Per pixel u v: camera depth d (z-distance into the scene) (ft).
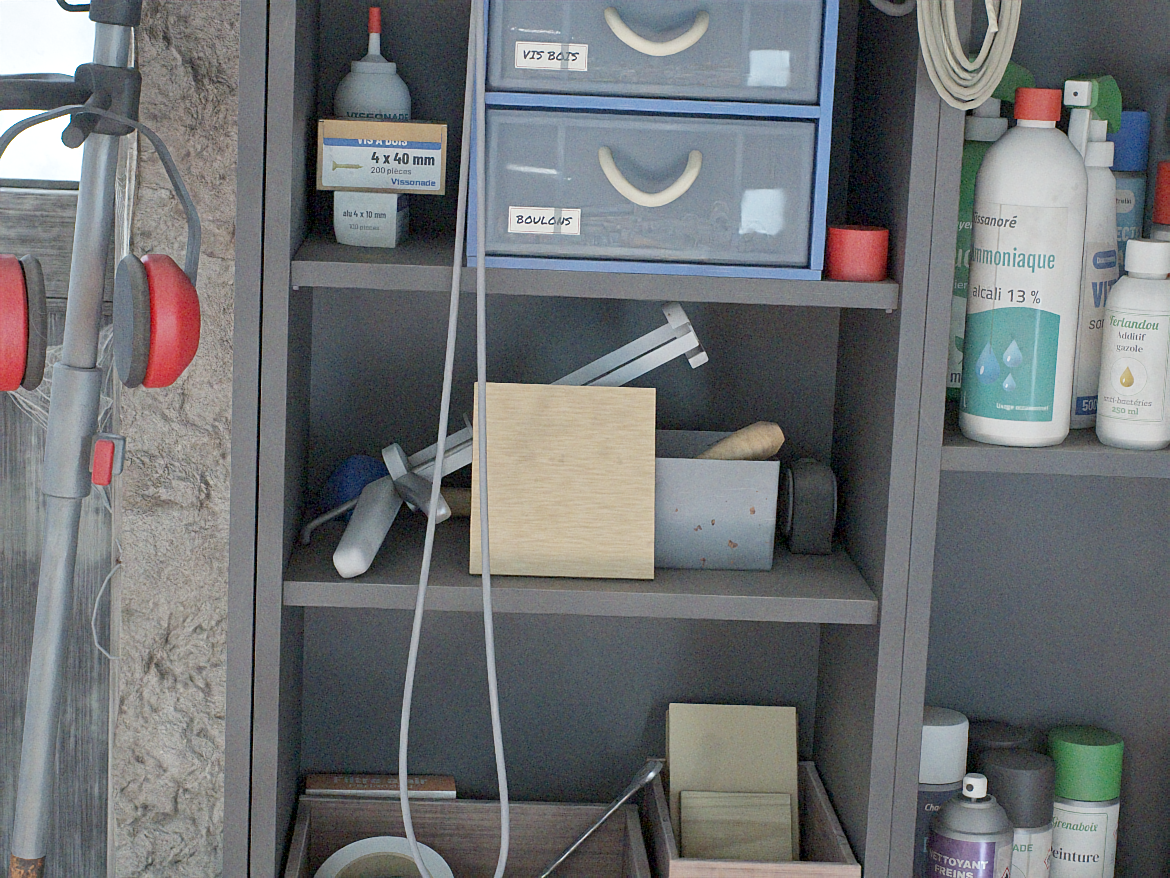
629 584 6.126
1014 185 5.940
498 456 6.194
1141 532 7.008
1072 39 6.765
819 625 7.015
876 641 6.089
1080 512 6.991
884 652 6.056
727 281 5.925
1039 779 6.632
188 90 6.882
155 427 7.037
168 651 7.180
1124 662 7.071
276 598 5.969
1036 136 5.963
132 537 7.088
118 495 7.920
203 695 7.198
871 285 5.941
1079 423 6.328
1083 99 6.153
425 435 6.875
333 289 6.796
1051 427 6.043
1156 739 7.114
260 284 5.843
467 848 6.811
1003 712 7.081
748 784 6.856
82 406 6.280
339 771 7.028
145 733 7.190
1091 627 7.049
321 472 6.880
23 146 7.998
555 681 7.010
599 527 6.169
